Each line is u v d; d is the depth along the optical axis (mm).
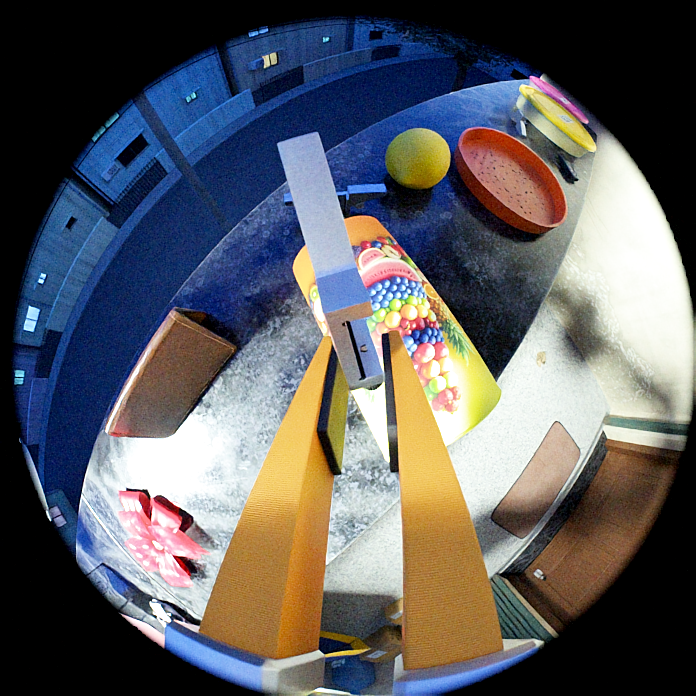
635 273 529
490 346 206
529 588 905
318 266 51
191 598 175
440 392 124
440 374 125
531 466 1108
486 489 1097
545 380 1141
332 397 57
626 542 510
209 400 193
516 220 203
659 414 689
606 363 1002
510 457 1111
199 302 197
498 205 199
